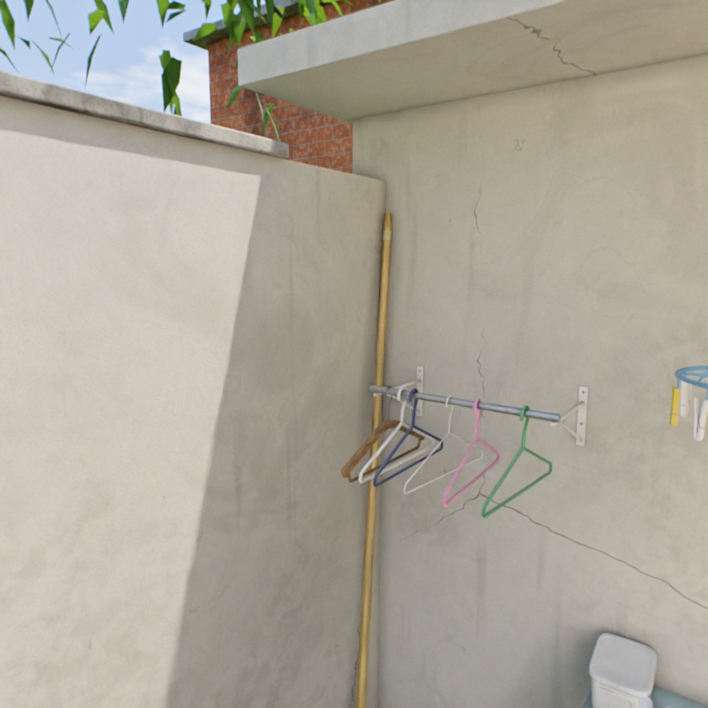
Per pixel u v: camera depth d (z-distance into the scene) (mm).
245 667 1490
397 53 1269
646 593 1484
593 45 1223
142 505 1194
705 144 1299
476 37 1180
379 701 2063
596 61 1318
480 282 1651
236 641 1454
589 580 1566
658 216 1369
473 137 1614
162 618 1263
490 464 1699
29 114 953
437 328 1750
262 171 1376
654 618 1480
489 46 1228
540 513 1625
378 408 1781
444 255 1708
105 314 1089
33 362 992
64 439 1049
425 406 1807
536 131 1511
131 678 1214
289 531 1580
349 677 1893
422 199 1730
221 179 1280
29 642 1035
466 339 1697
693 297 1346
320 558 1705
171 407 1228
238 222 1330
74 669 1109
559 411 1560
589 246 1466
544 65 1344
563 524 1590
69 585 1084
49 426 1025
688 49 1249
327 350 1640
